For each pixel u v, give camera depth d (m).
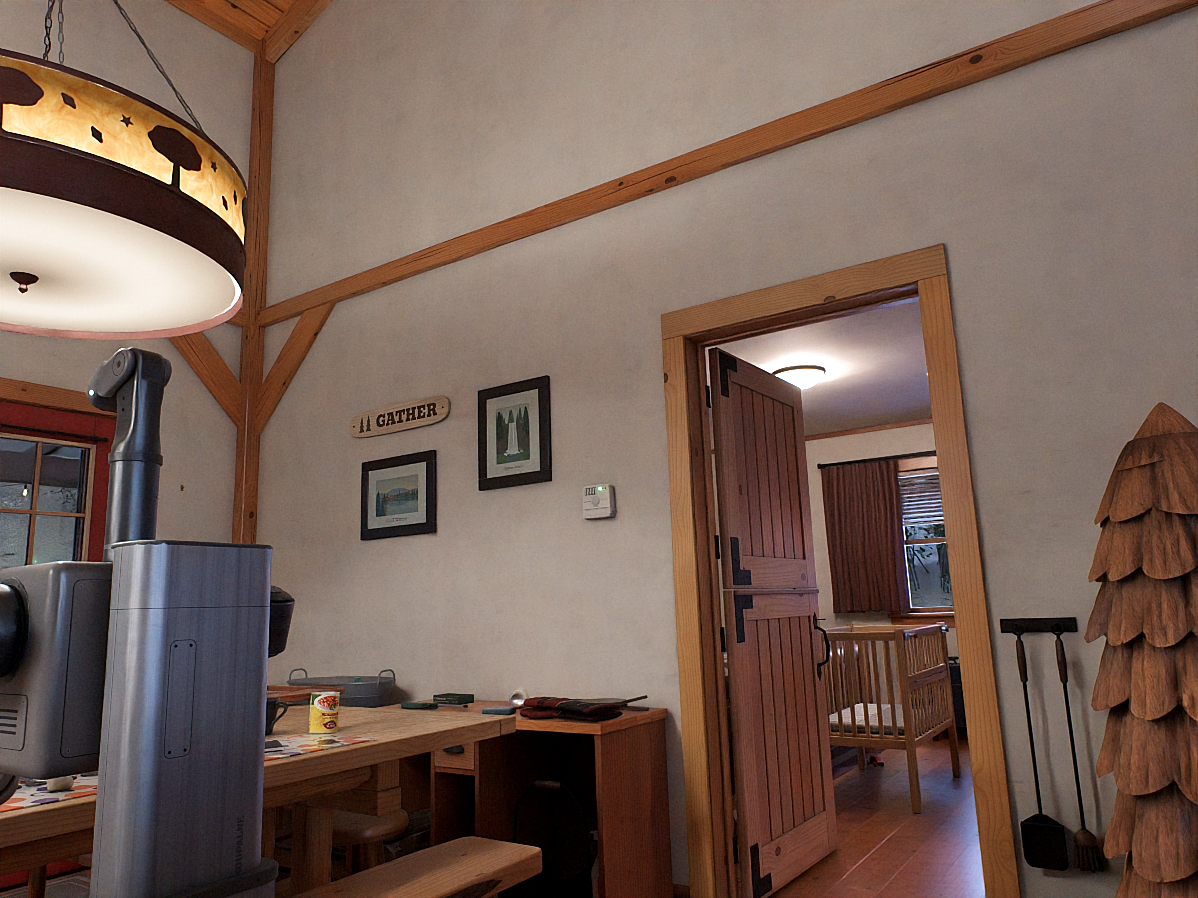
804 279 2.914
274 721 2.226
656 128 3.384
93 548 3.905
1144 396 2.321
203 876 0.940
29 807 1.438
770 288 2.983
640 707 2.944
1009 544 2.461
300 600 4.240
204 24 4.770
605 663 3.182
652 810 2.844
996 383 2.540
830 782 3.613
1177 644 1.801
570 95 3.670
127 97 1.650
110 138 1.613
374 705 3.492
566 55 3.715
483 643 3.531
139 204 1.638
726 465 3.217
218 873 0.954
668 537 3.102
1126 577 1.908
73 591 0.971
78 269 1.841
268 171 4.897
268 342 4.697
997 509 2.491
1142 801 1.836
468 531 3.663
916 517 6.825
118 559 0.962
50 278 1.879
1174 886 1.749
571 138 3.633
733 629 3.092
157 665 0.928
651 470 3.182
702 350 3.255
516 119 3.837
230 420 4.579
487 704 3.308
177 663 0.947
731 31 3.245
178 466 4.299
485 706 3.242
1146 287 2.353
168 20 4.585
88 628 0.978
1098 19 2.474
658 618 3.080
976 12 2.724
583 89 3.632
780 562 3.502
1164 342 2.312
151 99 4.441
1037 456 2.450
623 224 3.413
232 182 1.922
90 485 3.924
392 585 3.883
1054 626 2.313
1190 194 2.324
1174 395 2.283
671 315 3.201
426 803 3.447
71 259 1.791
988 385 2.552
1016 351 2.520
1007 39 2.613
